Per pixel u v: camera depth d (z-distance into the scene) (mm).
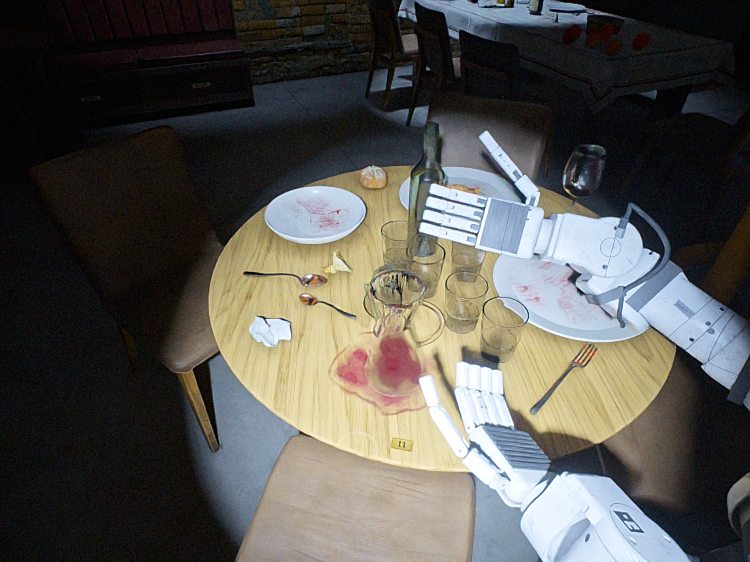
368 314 938
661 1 4893
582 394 788
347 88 4341
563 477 427
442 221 713
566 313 929
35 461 1497
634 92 2519
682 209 2682
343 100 4091
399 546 879
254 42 4326
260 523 907
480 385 572
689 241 2436
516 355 854
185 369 1233
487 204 697
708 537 1319
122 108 3584
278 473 979
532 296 968
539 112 1588
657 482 963
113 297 1416
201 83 3704
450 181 1353
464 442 475
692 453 1024
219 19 3848
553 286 992
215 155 3237
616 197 2756
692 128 2432
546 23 3011
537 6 3168
